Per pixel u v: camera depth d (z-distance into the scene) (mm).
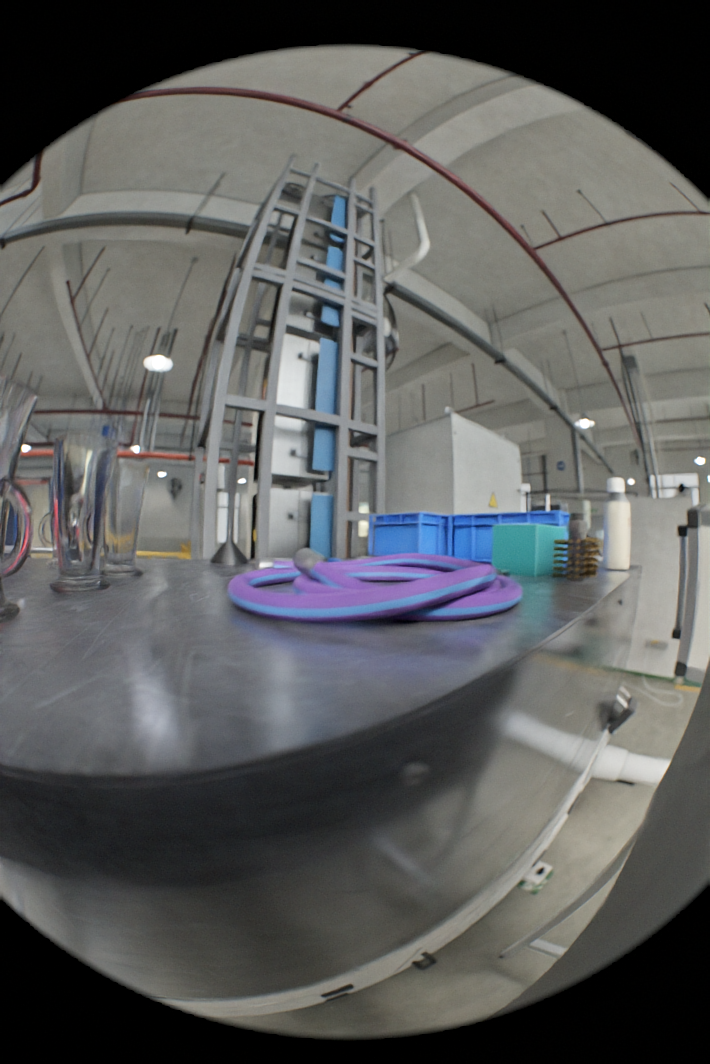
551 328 2945
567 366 4268
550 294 2642
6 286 1069
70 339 2663
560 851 625
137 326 3414
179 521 9532
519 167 884
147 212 999
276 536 1199
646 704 1512
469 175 1200
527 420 6106
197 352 4606
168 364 2514
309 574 280
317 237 1208
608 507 520
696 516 394
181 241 1645
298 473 1241
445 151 790
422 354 4902
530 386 3812
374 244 1272
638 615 2119
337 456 1204
